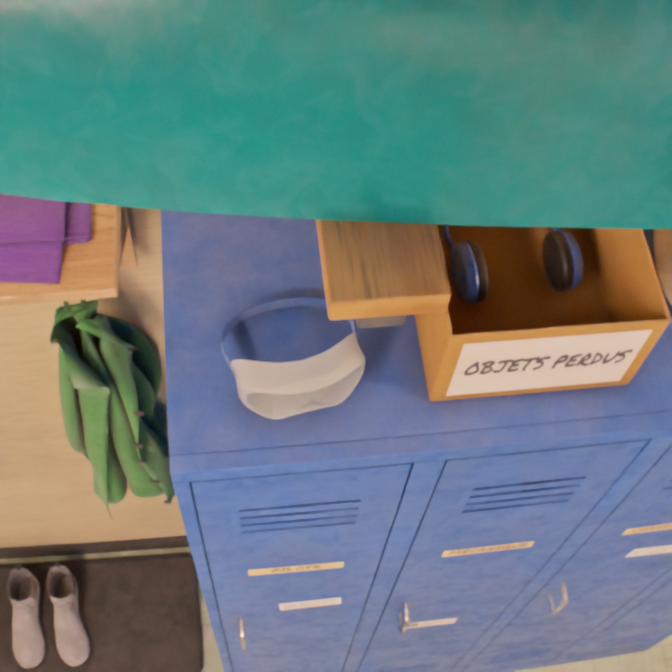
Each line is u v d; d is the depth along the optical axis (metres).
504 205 0.576
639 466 1.312
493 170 0.550
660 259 1.310
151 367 1.872
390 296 0.564
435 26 0.478
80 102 0.517
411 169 0.550
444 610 1.936
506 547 1.575
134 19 0.480
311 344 1.231
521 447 1.192
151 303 1.723
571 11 0.473
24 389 1.949
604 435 1.192
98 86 0.509
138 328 1.792
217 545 1.395
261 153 0.541
